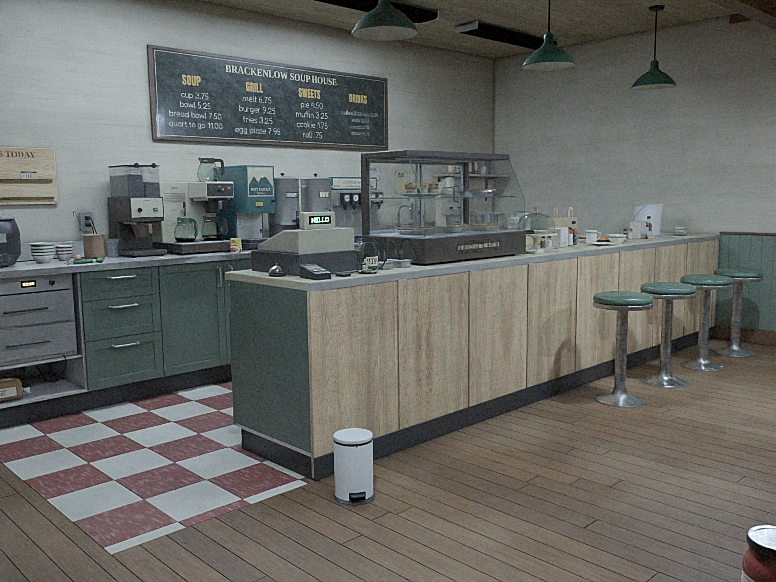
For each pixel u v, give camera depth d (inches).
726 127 240.22
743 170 237.69
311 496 122.86
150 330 181.56
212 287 193.11
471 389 158.33
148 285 180.45
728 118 239.48
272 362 135.30
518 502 119.34
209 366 194.23
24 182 180.46
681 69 249.07
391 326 139.72
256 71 224.03
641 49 258.65
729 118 239.25
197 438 153.25
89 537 109.15
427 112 280.12
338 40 246.67
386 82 262.45
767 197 233.20
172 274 184.72
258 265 143.88
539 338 175.62
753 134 234.37
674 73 250.95
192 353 190.64
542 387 177.86
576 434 152.49
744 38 233.49
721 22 238.10
